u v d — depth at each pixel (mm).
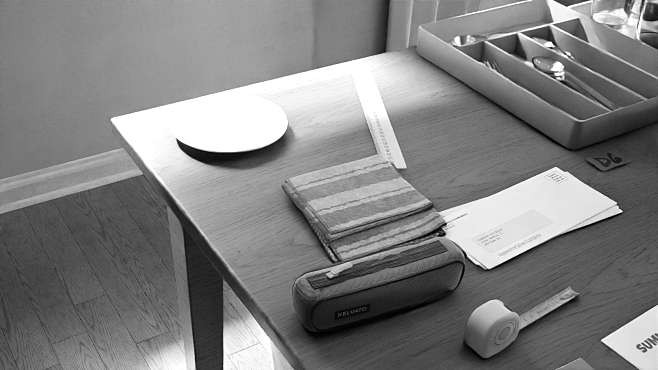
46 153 2254
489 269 952
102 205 2294
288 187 1052
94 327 1896
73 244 2146
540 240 1000
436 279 881
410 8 2528
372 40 2684
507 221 1030
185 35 2302
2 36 2028
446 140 1198
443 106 1284
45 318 1914
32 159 2241
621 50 1437
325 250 973
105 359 1815
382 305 862
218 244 975
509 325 828
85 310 1942
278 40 2482
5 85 2095
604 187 1110
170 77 2344
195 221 1011
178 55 2322
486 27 1515
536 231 1015
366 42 2674
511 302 910
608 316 897
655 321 891
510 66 1354
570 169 1145
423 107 1279
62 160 2292
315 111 1255
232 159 1132
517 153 1175
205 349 1407
